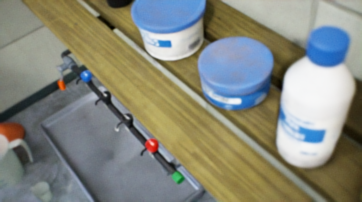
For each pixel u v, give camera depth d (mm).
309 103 301
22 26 1178
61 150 1182
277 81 459
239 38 447
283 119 343
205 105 862
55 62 1332
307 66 298
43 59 1294
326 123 314
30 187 1125
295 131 335
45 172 1152
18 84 1288
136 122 1193
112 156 1143
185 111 441
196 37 486
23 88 1310
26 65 1266
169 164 908
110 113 1254
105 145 1173
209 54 437
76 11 600
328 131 324
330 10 421
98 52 529
